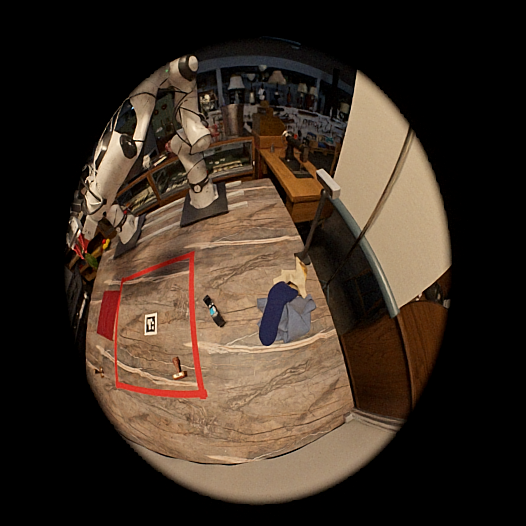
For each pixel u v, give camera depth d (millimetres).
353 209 559
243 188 834
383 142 250
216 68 2230
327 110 3794
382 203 345
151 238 667
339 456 146
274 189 827
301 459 204
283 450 262
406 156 179
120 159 134
